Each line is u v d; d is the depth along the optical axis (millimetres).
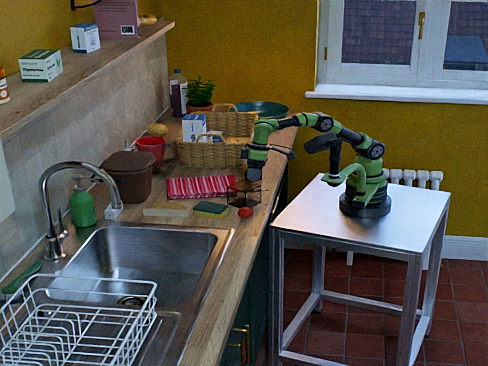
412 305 2254
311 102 3195
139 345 1526
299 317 2808
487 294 3206
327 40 3190
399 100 3106
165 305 1966
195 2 3025
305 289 3227
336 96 3130
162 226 2100
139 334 1602
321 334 2902
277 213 3485
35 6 1905
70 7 2128
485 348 2823
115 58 1974
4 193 1159
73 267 1918
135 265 2149
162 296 2009
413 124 3192
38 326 1483
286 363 2722
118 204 1801
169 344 1559
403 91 3180
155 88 3023
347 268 3408
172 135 2877
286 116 2966
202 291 1764
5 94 1546
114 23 2218
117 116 2579
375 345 2835
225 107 3251
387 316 3029
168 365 1490
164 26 2435
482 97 3101
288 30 3040
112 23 2218
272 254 2364
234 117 2824
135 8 2194
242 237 2044
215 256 1933
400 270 3395
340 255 3529
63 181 2147
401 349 2356
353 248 2235
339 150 1932
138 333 1496
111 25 2221
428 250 3375
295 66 3118
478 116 3138
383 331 2930
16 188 1854
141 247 2119
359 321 2992
